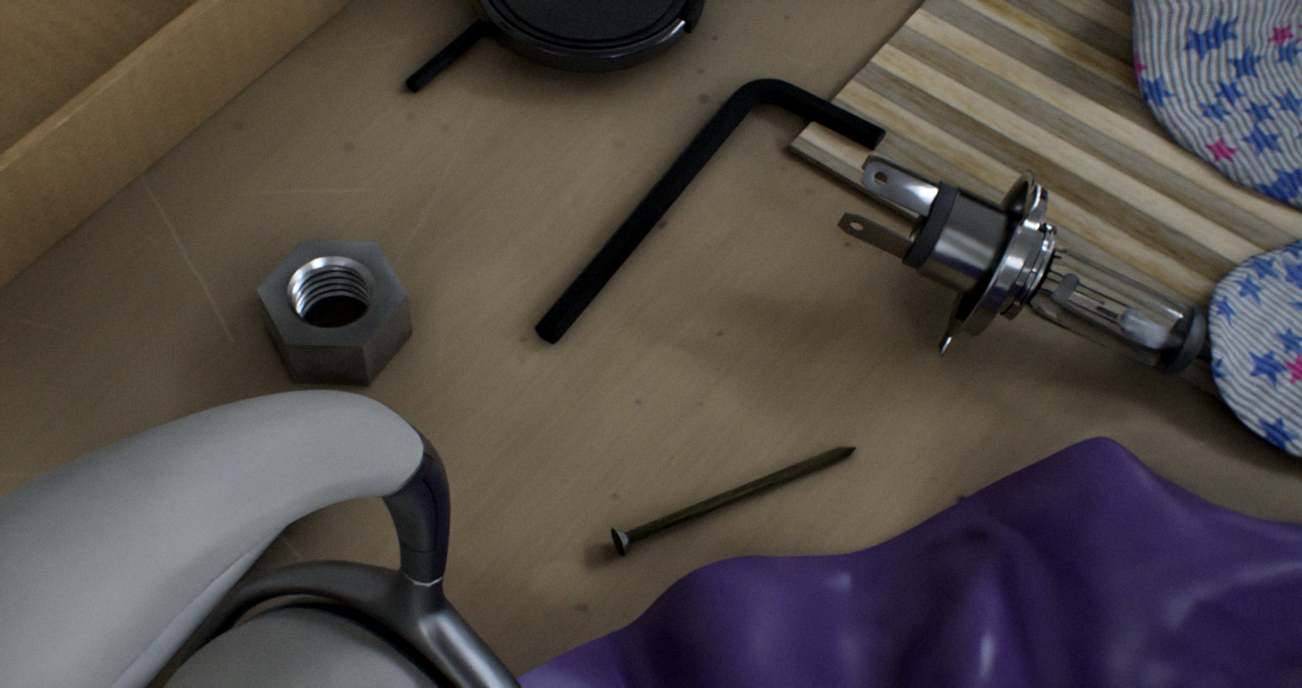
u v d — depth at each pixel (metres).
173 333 0.473
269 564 0.440
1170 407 0.469
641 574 0.441
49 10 0.524
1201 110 0.513
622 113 0.515
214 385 0.466
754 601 0.411
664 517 0.444
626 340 0.476
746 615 0.408
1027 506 0.429
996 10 0.536
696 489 0.453
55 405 0.461
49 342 0.471
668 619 0.413
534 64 0.524
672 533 0.447
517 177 0.503
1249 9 0.510
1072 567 0.418
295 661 0.321
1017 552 0.431
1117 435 0.464
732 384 0.469
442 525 0.306
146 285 0.481
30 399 0.462
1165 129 0.512
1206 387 0.470
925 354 0.475
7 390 0.463
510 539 0.445
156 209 0.494
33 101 0.506
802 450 0.460
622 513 0.449
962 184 0.502
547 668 0.385
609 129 0.512
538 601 0.436
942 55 0.526
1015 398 0.469
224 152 0.505
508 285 0.484
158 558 0.229
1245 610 0.412
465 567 0.440
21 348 0.470
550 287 0.484
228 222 0.492
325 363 0.459
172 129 0.500
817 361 0.474
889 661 0.425
